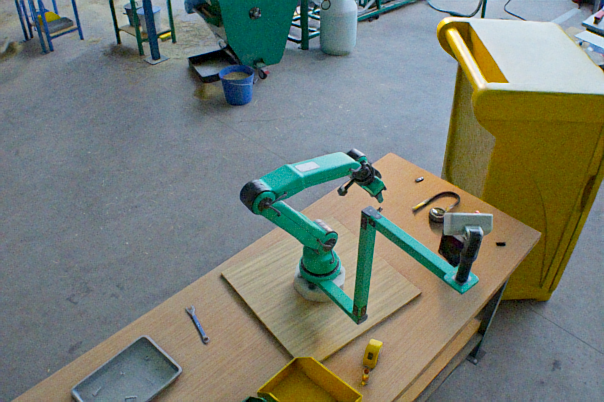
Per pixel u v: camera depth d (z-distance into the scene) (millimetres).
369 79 4730
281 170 1373
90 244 3119
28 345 2525
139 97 4564
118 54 5343
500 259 1827
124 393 1433
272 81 4721
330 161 1440
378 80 4714
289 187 1340
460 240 1699
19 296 2785
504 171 2175
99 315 2694
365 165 1488
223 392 1445
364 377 1429
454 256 1764
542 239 2438
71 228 3233
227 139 3988
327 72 4848
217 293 1735
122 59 5234
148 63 5126
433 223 1983
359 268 1393
